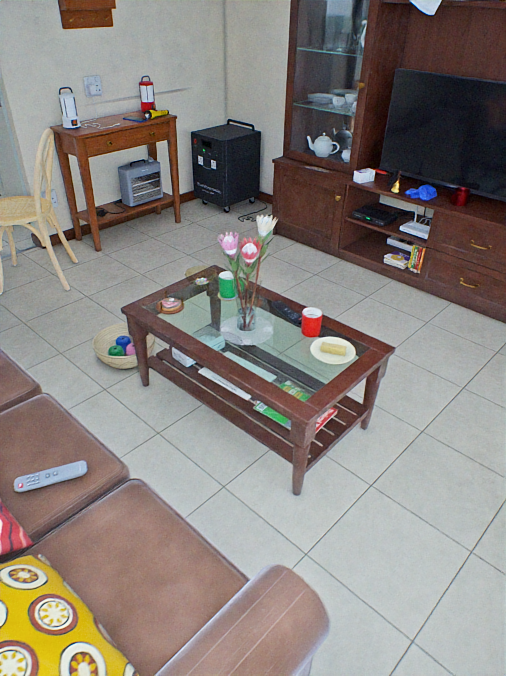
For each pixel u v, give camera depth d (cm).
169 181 416.6
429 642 150.3
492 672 144.0
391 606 158.7
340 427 203.2
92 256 350.6
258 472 200.6
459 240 283.5
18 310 293.5
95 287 316.3
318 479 198.3
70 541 127.1
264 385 177.3
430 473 201.5
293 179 347.6
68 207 361.3
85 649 97.2
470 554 173.4
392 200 356.4
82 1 304.8
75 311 293.6
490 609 158.4
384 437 216.9
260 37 375.7
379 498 191.5
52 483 140.1
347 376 182.0
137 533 129.1
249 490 193.6
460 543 176.8
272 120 399.6
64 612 101.6
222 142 377.5
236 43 392.8
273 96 389.5
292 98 331.2
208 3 375.2
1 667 86.7
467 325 287.9
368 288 320.4
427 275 307.0
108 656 99.7
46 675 89.4
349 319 291.1
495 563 170.9
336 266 344.0
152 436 215.4
